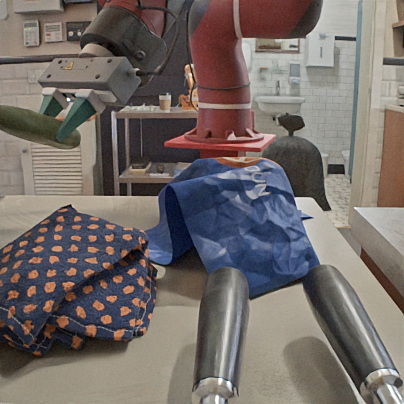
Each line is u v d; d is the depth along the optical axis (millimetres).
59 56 2749
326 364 278
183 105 2492
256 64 4555
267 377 267
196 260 444
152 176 2458
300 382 261
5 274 302
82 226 349
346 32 4430
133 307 313
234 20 940
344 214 3449
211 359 220
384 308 345
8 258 317
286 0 883
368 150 2878
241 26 948
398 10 2622
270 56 4527
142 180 2414
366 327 240
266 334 315
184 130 2832
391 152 2702
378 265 447
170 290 381
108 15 528
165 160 2890
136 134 2845
